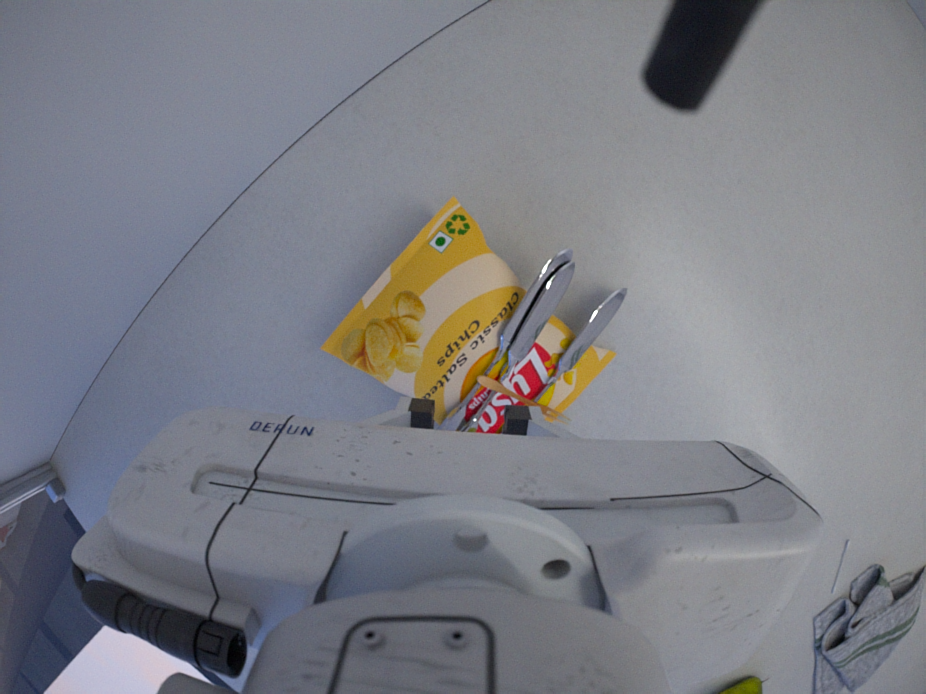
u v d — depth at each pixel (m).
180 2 0.116
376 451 0.128
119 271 0.248
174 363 0.324
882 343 0.301
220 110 0.203
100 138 0.145
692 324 0.307
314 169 0.300
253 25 0.162
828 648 0.340
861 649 0.329
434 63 0.287
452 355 0.268
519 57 0.284
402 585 0.088
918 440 0.313
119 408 0.333
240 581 0.079
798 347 0.306
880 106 0.266
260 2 0.150
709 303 0.304
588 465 0.128
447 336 0.265
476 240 0.262
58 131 0.118
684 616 0.080
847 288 0.296
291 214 0.305
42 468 0.334
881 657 0.307
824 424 0.314
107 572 0.077
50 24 0.072
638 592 0.078
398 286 0.267
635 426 0.319
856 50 0.258
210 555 0.079
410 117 0.293
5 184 0.108
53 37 0.078
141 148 0.176
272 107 0.238
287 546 0.085
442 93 0.290
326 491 0.111
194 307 0.317
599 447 0.139
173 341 0.322
